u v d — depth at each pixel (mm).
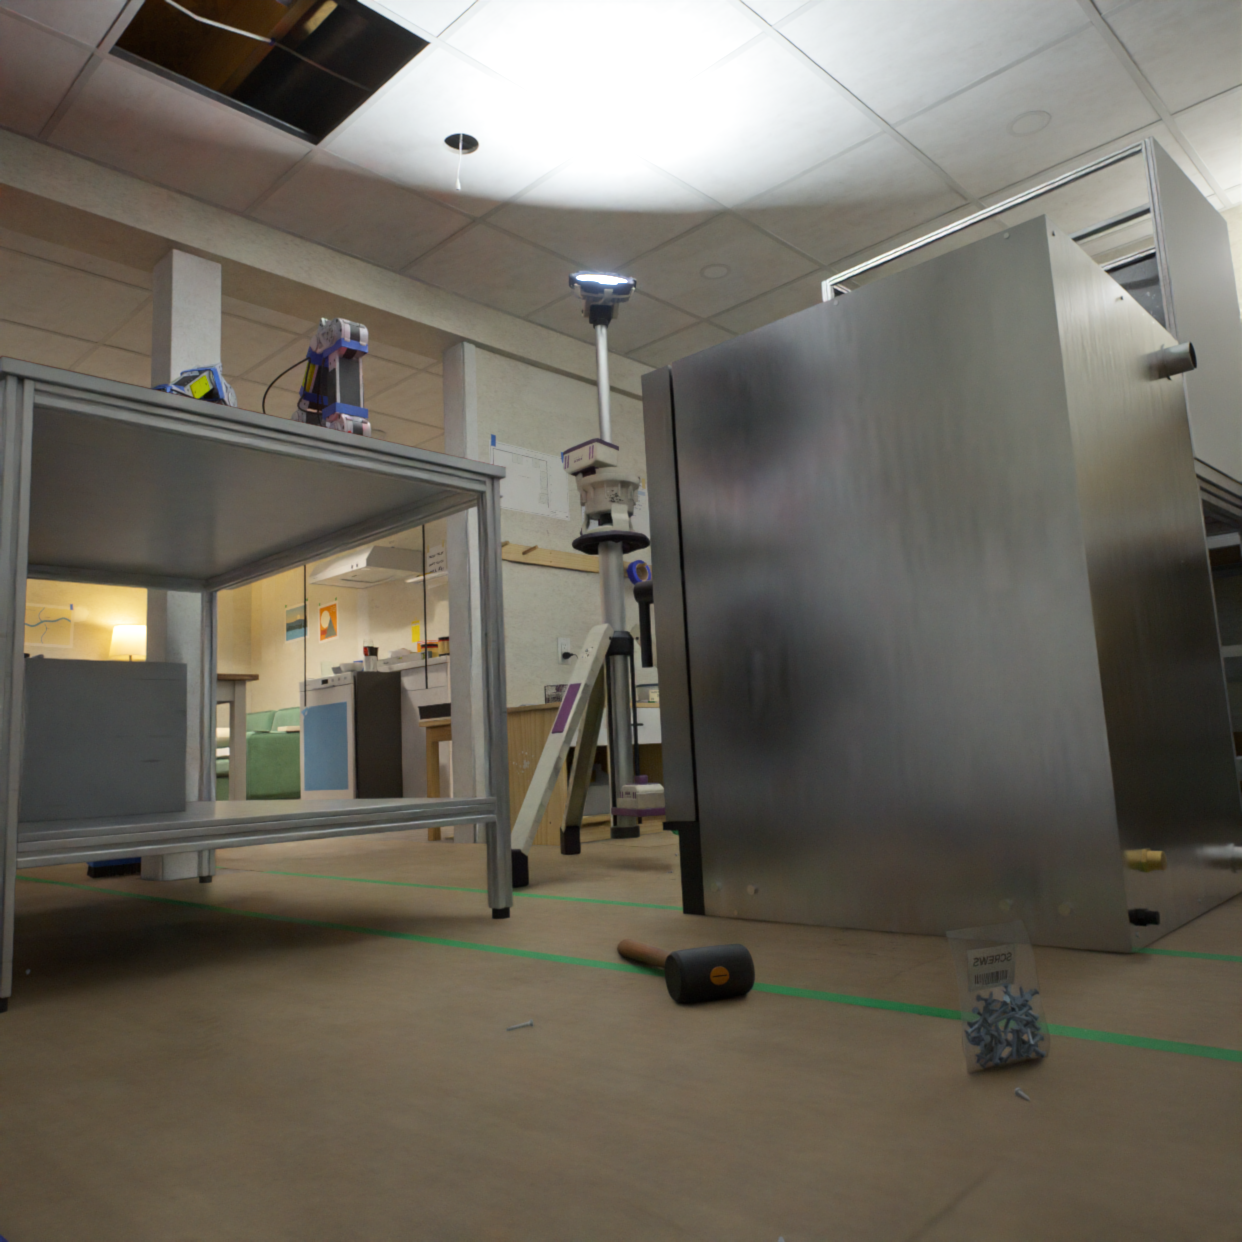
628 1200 658
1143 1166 671
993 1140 727
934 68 2770
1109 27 2644
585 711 2955
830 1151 722
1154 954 1314
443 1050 1028
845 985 1226
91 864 3108
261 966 1532
